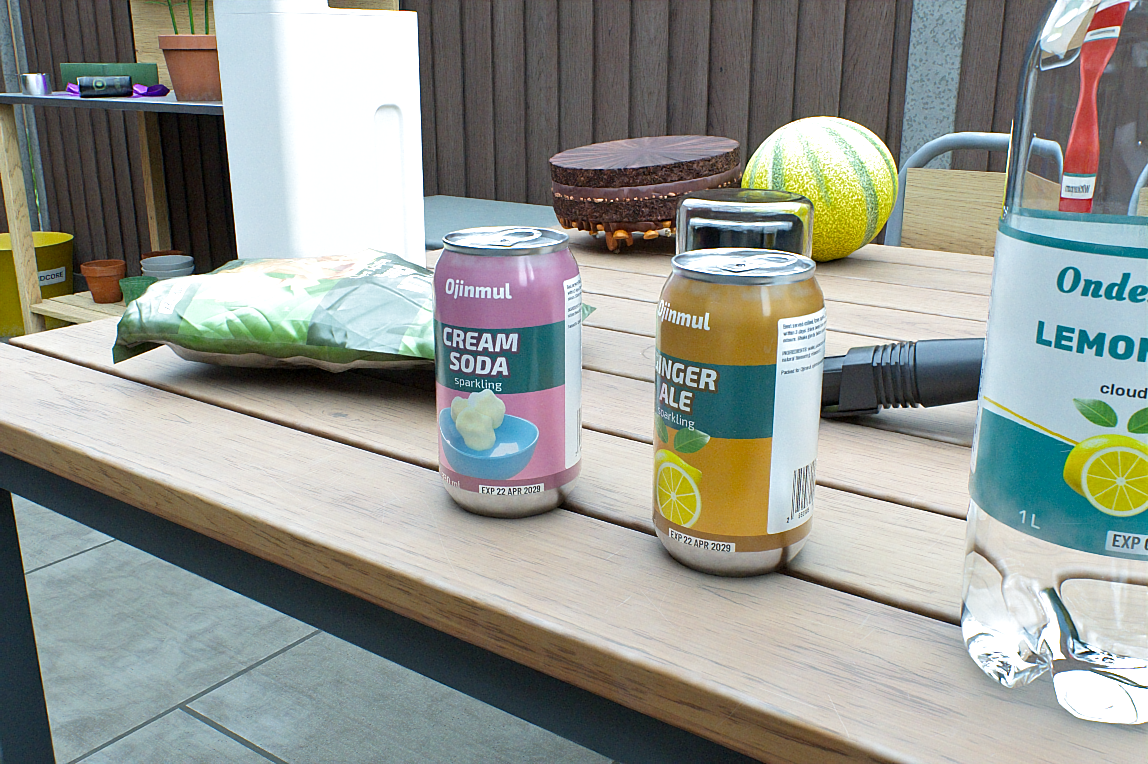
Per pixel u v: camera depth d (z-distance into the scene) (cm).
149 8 331.1
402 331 62.8
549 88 256.6
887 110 211.1
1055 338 31.1
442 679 46.7
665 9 233.7
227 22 80.2
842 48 213.2
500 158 271.2
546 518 48.6
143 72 315.9
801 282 40.3
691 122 236.9
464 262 45.4
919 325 82.5
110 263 328.3
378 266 70.4
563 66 253.7
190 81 258.8
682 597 41.6
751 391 40.1
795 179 100.2
